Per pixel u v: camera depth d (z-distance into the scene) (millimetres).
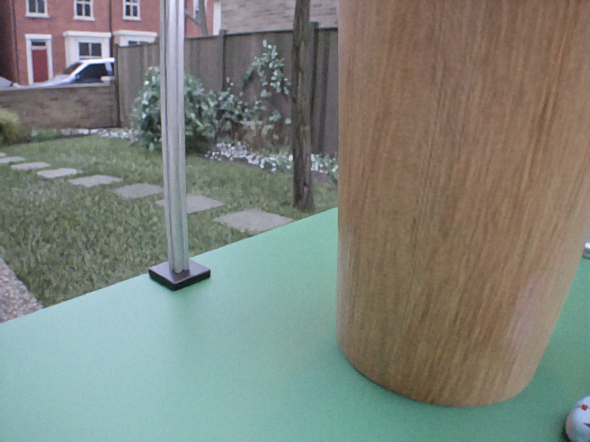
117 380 343
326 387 351
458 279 284
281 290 517
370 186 311
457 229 272
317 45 5346
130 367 361
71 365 355
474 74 235
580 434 269
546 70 221
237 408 322
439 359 312
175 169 482
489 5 217
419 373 325
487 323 291
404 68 260
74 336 398
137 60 8226
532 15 211
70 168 4930
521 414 314
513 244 266
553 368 370
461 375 312
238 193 4054
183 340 407
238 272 560
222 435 294
